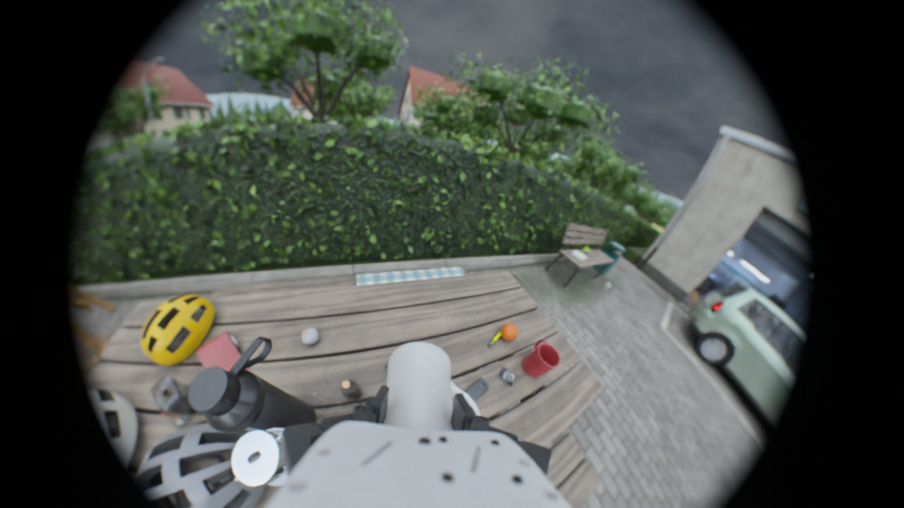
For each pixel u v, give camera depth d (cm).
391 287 68.7
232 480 11.2
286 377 34.5
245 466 8.4
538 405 41.2
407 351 19.7
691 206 255.8
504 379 46.4
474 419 9.9
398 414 12.3
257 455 9.6
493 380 46.4
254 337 39.0
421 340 55.3
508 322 65.6
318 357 42.9
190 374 23.9
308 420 26.0
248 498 11.3
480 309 68.6
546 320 69.9
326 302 56.1
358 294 62.3
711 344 131.6
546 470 5.5
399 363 18.5
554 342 60.8
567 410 40.1
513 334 55.8
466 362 49.9
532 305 76.1
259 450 10.2
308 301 54.4
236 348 33.4
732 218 169.3
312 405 31.8
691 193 249.7
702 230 238.9
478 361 50.7
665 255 333.8
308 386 34.8
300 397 32.2
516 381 46.8
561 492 36.3
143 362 18.0
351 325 51.8
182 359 24.6
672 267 317.6
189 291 95.4
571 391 45.1
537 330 64.6
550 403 41.8
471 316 64.9
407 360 18.5
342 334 48.7
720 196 186.6
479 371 48.1
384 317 57.1
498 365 50.5
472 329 60.2
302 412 24.8
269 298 50.5
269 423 16.1
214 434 14.5
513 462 5.0
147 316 25.9
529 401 42.1
